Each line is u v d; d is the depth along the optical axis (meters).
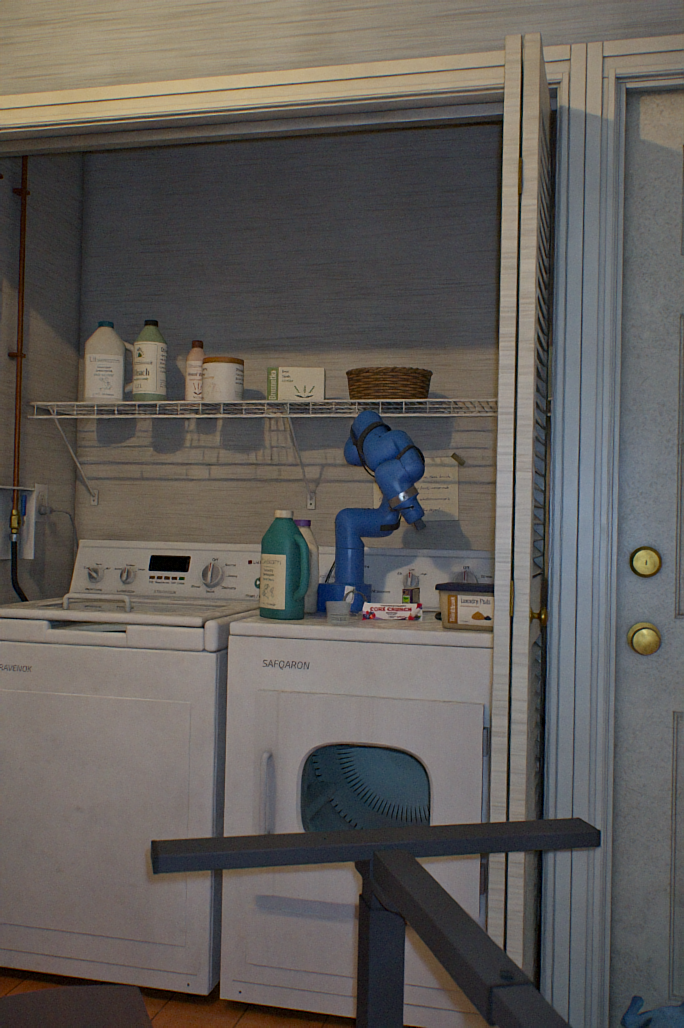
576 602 1.953
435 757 2.196
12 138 2.310
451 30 2.034
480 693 2.211
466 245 3.002
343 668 2.286
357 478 3.067
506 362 1.699
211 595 2.938
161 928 2.375
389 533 2.740
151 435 3.232
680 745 1.940
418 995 2.231
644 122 1.970
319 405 2.881
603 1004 1.928
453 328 3.007
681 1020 1.712
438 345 3.016
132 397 3.251
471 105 2.066
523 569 1.686
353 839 1.449
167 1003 2.373
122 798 2.405
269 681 2.327
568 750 1.933
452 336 3.007
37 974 2.510
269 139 3.157
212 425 3.183
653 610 1.947
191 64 2.168
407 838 1.460
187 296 3.212
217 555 2.981
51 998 1.965
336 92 2.073
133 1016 1.901
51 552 3.150
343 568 2.687
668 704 1.937
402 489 2.416
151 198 3.249
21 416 2.969
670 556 1.942
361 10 2.080
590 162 1.946
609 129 1.941
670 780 1.933
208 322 3.193
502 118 2.074
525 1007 0.973
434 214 3.027
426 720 2.203
